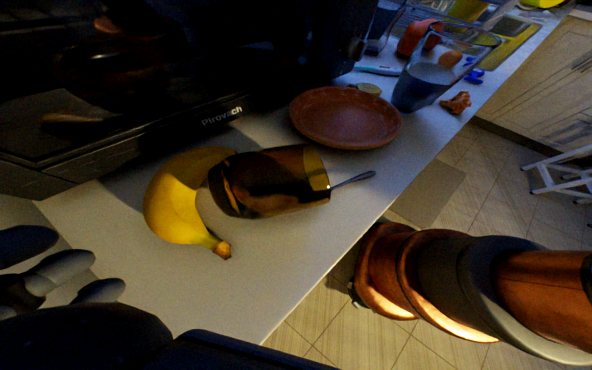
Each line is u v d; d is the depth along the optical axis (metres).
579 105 1.255
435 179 1.341
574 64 1.139
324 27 0.201
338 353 0.771
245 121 0.249
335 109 0.270
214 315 0.135
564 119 1.348
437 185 1.312
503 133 1.689
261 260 0.158
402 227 0.846
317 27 0.200
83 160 0.143
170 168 0.158
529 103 1.392
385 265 0.621
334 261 0.164
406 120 0.288
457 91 0.356
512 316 0.346
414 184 1.296
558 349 0.325
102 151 0.147
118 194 0.176
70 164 0.139
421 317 0.514
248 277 0.150
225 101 0.192
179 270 0.148
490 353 0.824
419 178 1.331
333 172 0.218
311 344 0.780
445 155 1.502
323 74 0.267
